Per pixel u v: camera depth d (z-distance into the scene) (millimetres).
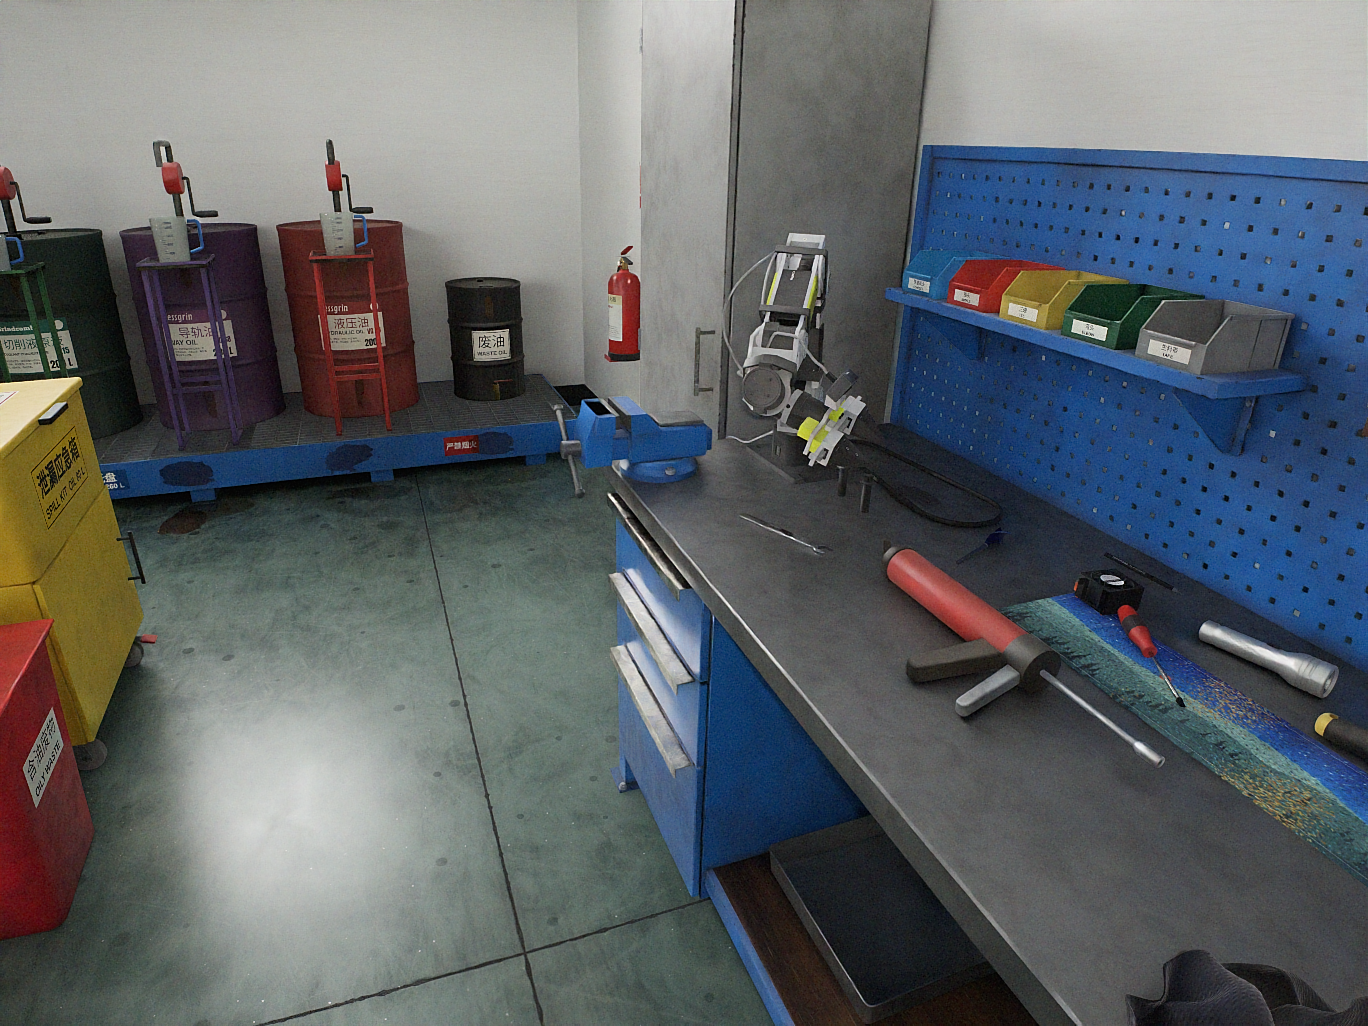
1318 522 1062
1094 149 1312
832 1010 1289
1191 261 1187
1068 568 1280
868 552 1313
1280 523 1112
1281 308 1071
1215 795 815
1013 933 663
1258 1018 531
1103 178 1312
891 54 1666
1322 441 1044
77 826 1679
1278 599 1128
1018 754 871
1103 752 876
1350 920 670
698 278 1860
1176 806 800
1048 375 1486
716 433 1878
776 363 1243
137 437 3591
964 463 1713
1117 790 821
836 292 1838
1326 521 1051
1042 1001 624
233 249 3509
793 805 1570
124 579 2272
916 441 1836
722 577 1222
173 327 3483
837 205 1756
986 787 824
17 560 1671
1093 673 1013
